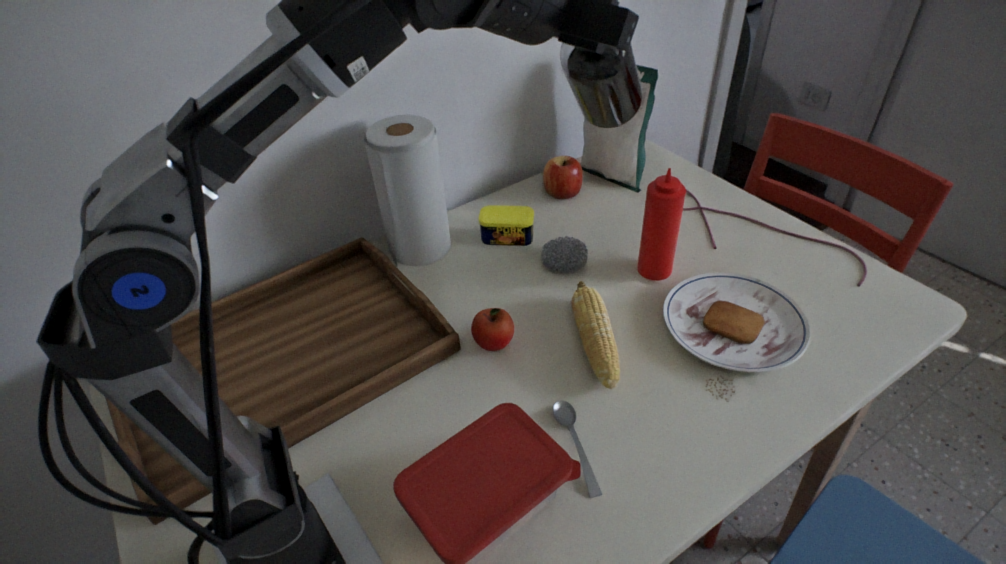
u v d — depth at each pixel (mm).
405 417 789
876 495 993
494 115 1111
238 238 955
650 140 1405
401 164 894
